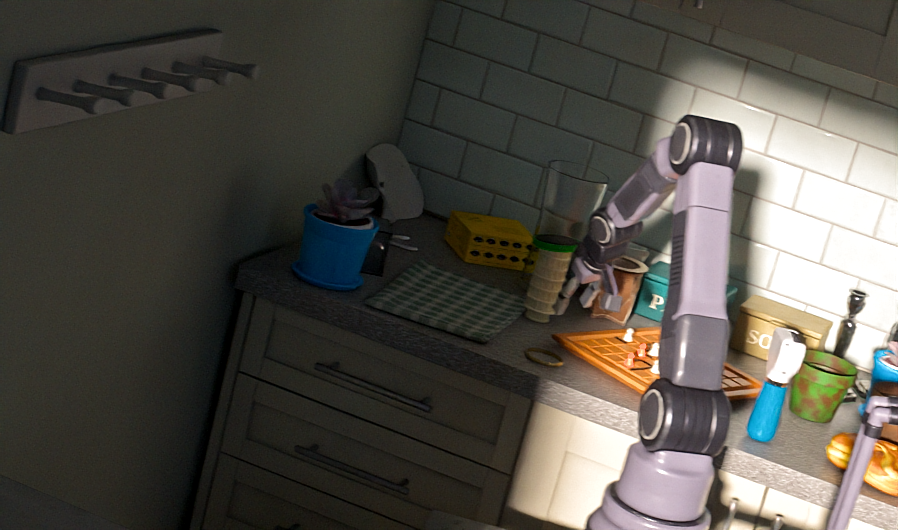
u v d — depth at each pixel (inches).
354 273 125.98
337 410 126.59
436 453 125.79
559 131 144.17
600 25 142.18
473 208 146.48
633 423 121.26
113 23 101.00
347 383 126.40
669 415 101.26
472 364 122.51
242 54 116.86
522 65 143.82
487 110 144.90
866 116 139.85
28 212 99.04
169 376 121.95
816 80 140.12
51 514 90.66
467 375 122.72
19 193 97.58
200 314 123.40
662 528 102.16
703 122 105.08
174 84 103.99
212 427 128.47
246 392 127.52
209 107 115.02
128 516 122.69
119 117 104.99
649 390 103.38
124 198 108.61
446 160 146.19
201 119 114.54
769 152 141.59
